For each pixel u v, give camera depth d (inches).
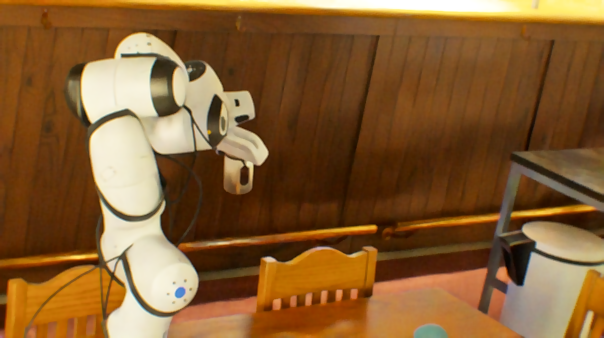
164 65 95.34
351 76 222.63
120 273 99.57
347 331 129.20
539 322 186.60
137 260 97.77
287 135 218.34
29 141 189.44
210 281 213.15
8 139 187.30
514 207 258.77
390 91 228.42
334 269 137.09
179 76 95.74
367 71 224.45
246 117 115.78
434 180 243.29
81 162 195.89
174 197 208.41
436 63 233.75
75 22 186.83
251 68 209.30
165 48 100.31
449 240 250.11
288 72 214.11
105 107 95.70
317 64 217.26
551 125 258.34
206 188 211.70
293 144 219.77
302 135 220.32
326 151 224.75
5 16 180.05
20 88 185.93
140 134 94.83
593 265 184.79
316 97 219.46
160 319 98.93
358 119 226.81
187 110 106.07
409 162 237.78
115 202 95.73
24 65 185.03
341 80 221.57
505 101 247.98
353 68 222.31
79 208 198.32
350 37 219.67
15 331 116.35
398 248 242.32
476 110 243.98
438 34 230.69
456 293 227.87
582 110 262.60
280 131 217.15
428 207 244.69
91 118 96.18
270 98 213.61
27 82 186.17
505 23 240.01
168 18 195.99
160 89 94.74
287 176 221.27
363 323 131.75
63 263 189.65
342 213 231.19
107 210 96.64
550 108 256.49
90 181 197.94
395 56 226.45
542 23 246.03
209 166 210.61
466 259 244.99
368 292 140.53
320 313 132.15
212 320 125.90
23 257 185.71
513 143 253.26
